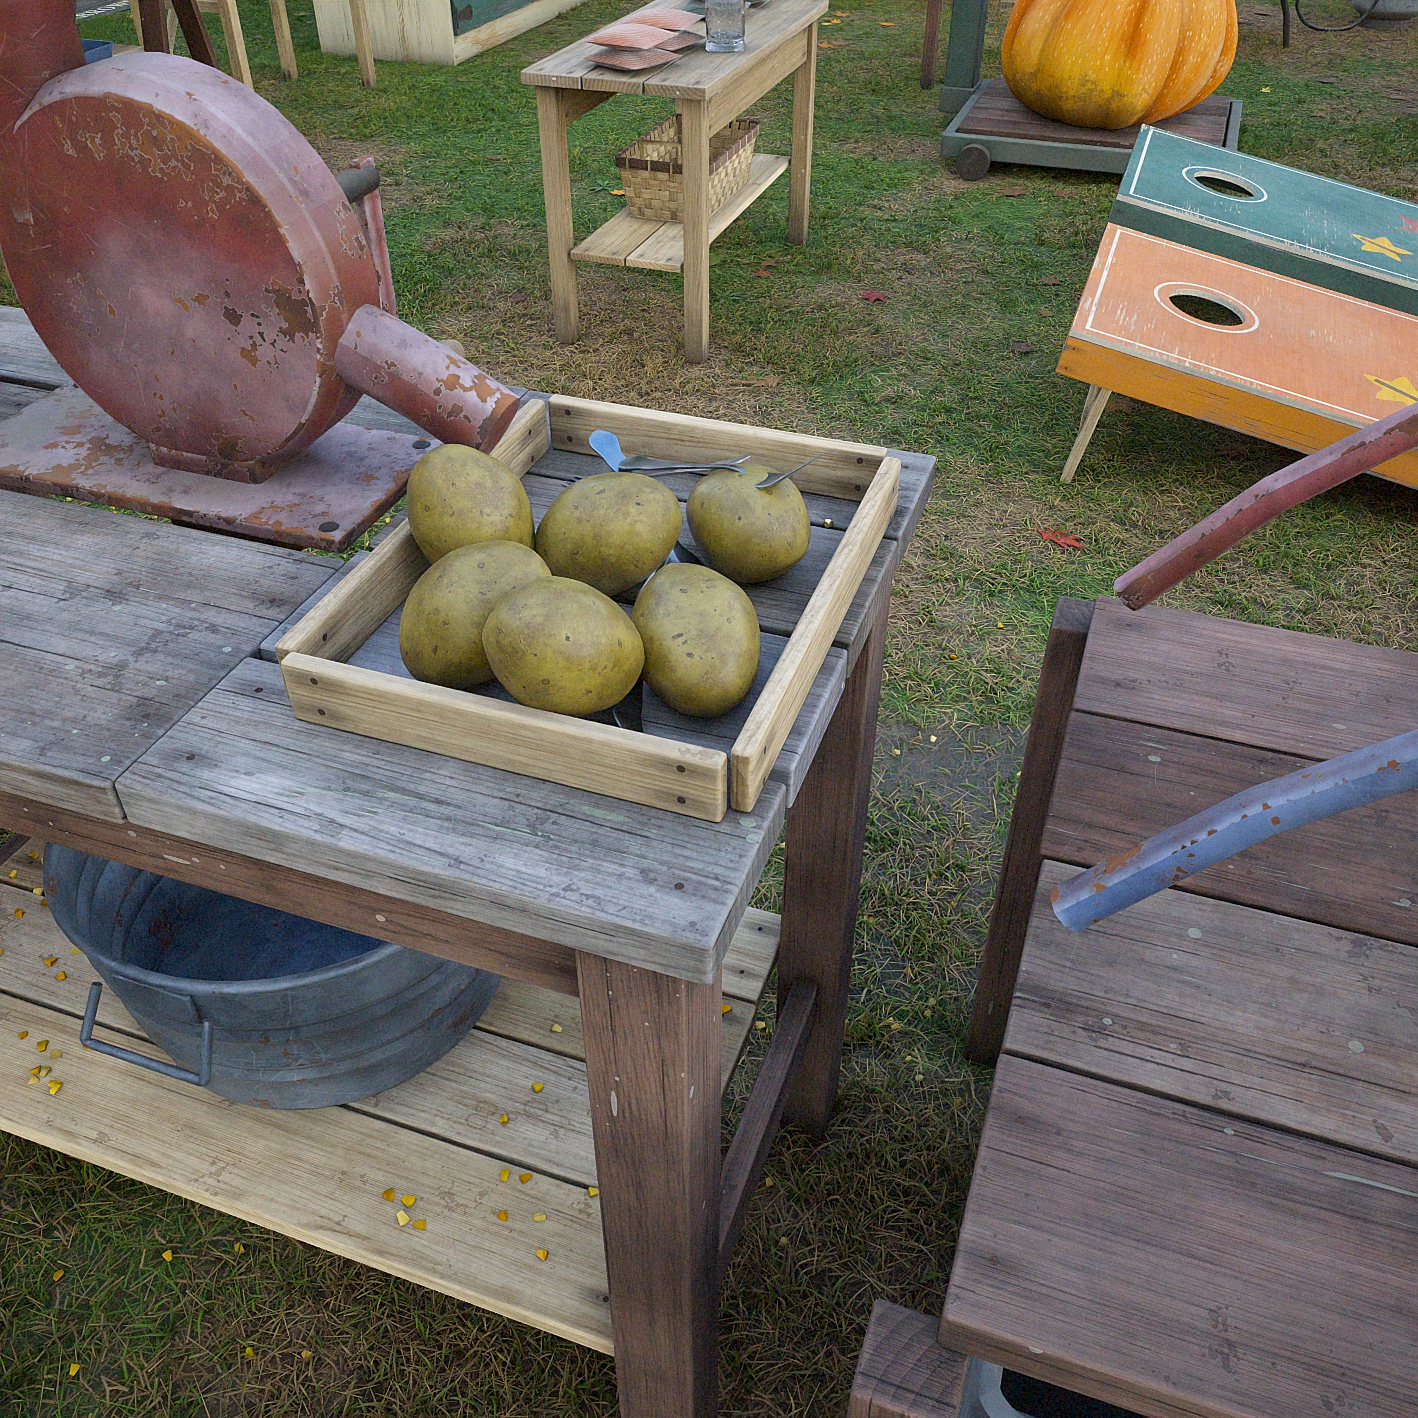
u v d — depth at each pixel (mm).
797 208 3441
